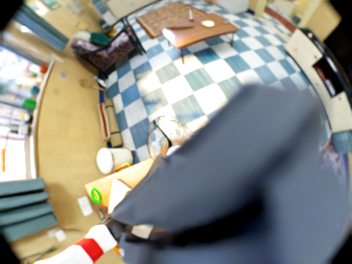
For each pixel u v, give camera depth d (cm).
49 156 44.4
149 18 161.0
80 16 95.7
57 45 49.7
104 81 151.2
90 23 137.9
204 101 107.6
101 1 108.7
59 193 40.8
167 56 127.0
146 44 141.9
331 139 53.4
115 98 136.9
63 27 58.6
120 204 5.9
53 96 57.8
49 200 30.8
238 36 107.9
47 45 41.3
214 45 114.1
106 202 35.5
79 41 70.4
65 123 68.3
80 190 59.4
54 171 44.5
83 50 82.3
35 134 36.3
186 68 117.7
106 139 111.4
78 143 77.5
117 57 119.5
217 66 109.3
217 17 83.9
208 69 111.3
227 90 103.4
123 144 120.8
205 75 111.1
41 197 20.7
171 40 90.6
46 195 24.2
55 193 37.8
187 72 116.6
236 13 114.7
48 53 45.9
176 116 112.2
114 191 33.2
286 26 84.3
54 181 41.3
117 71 146.3
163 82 121.7
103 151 84.1
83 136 86.6
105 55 110.4
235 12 115.5
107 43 92.1
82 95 99.8
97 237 12.7
